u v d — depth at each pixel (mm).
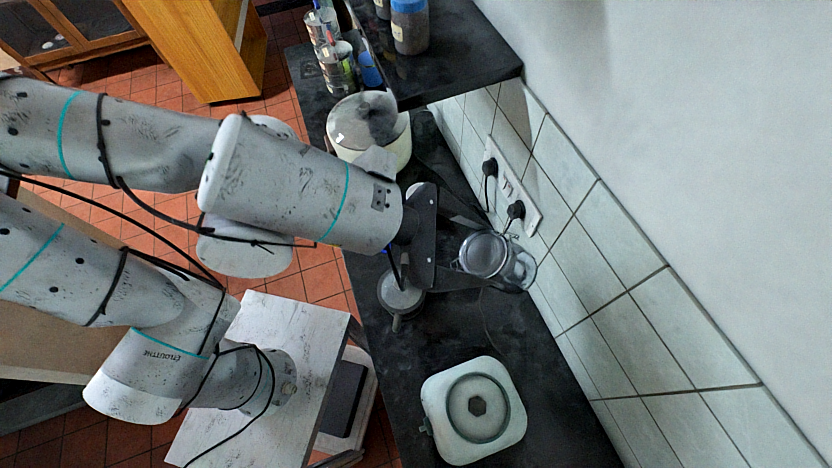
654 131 400
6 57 2723
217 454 781
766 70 281
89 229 1593
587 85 477
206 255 372
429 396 707
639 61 389
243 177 297
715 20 304
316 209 337
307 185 327
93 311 436
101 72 2852
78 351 1340
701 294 414
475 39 639
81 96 371
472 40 638
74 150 361
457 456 653
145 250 2013
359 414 1409
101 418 1598
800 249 300
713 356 417
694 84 339
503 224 936
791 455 364
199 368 530
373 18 691
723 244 366
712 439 464
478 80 600
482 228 549
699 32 320
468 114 913
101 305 434
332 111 1048
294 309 931
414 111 1274
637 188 454
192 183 431
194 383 532
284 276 1882
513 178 763
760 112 295
